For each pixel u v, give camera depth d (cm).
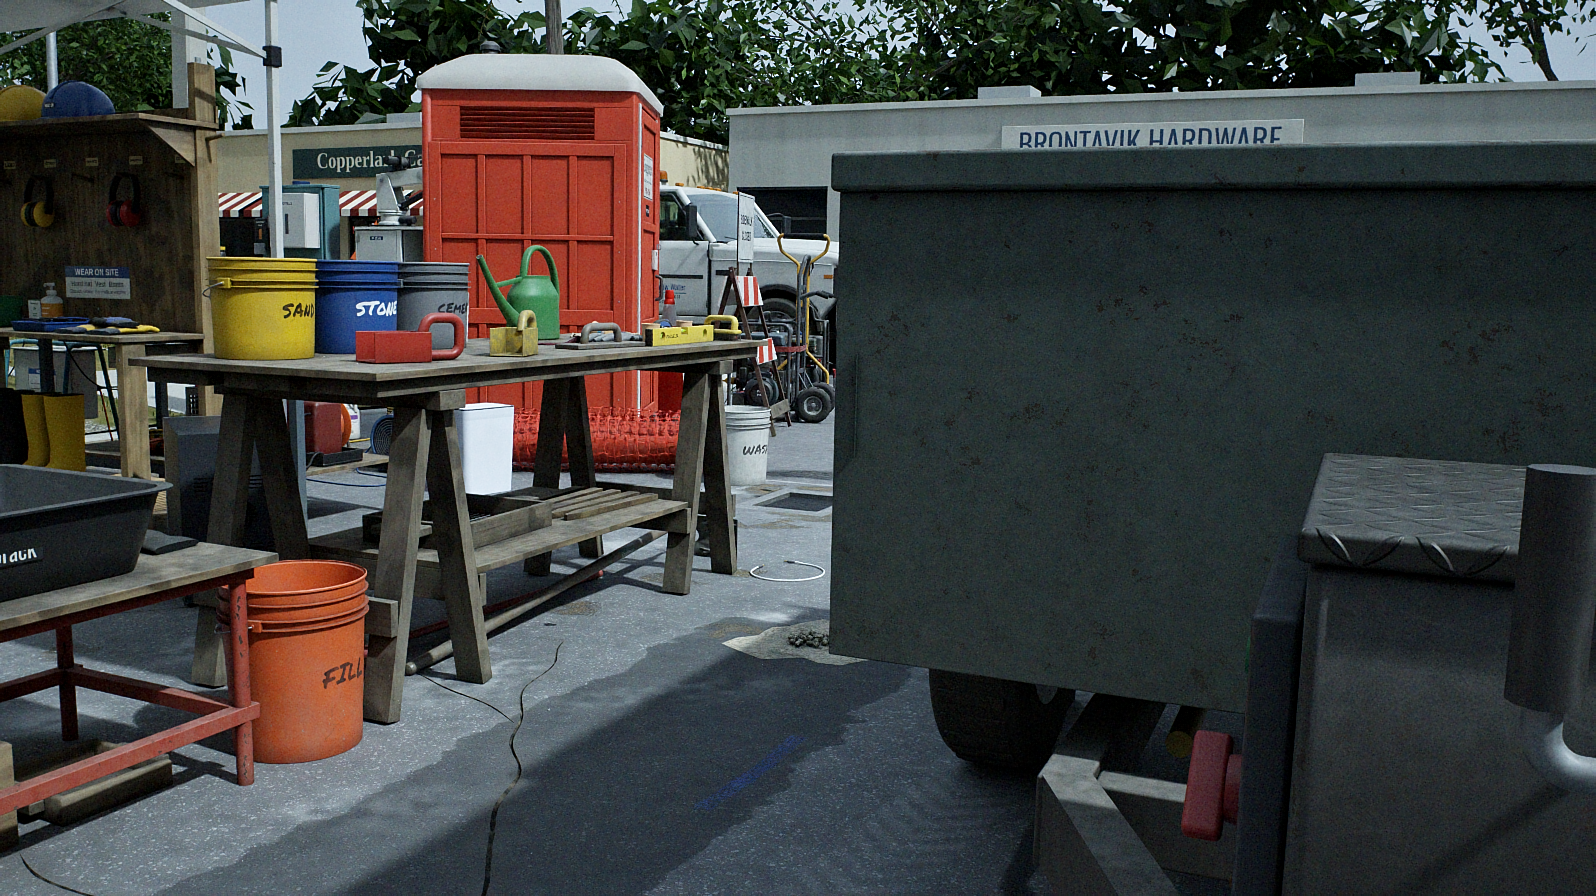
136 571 231.7
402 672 288.9
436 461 300.7
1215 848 121.2
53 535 212.9
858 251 132.3
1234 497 119.7
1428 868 69.3
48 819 231.3
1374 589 68.9
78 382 572.0
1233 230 117.1
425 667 326.4
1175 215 119.1
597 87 712.3
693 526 411.3
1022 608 129.4
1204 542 121.3
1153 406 121.8
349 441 754.3
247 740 250.1
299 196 755.7
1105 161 119.7
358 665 271.9
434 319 302.9
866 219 131.5
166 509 457.2
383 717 286.2
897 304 131.2
